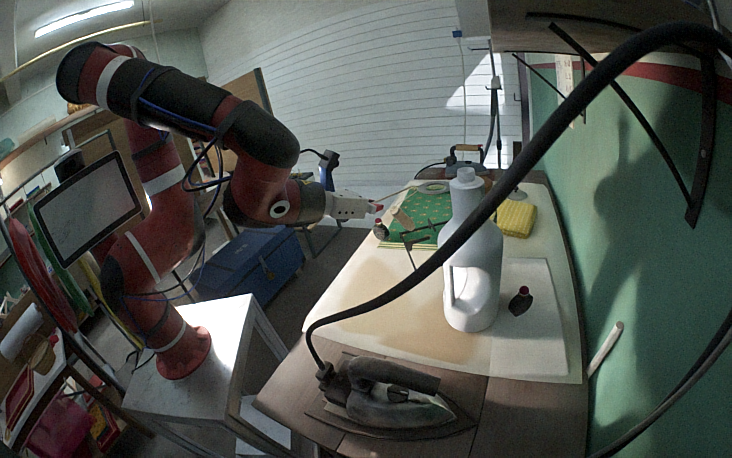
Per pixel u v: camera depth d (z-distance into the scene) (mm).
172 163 470
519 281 562
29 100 1052
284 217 455
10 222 413
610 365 289
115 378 1258
